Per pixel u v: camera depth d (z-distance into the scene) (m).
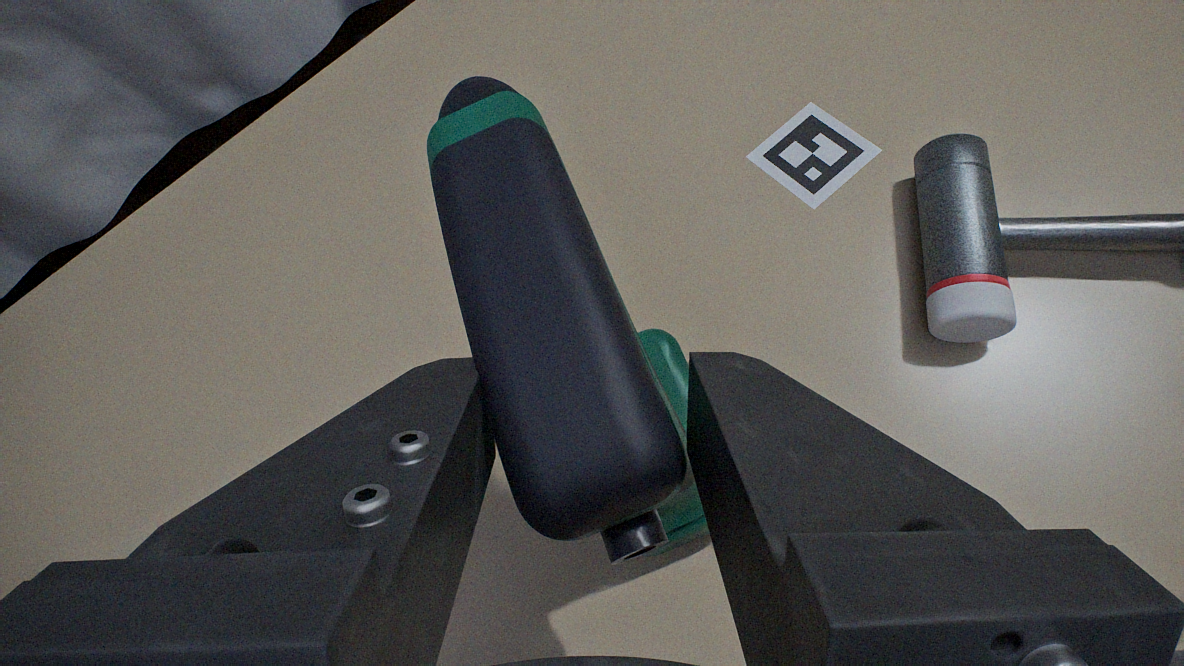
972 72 0.355
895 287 0.315
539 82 0.424
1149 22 0.344
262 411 0.367
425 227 0.395
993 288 0.270
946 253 0.285
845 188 0.343
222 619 0.056
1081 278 0.298
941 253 0.287
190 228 0.441
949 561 0.062
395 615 0.071
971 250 0.279
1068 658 0.055
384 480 0.089
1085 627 0.056
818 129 0.362
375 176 0.422
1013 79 0.348
